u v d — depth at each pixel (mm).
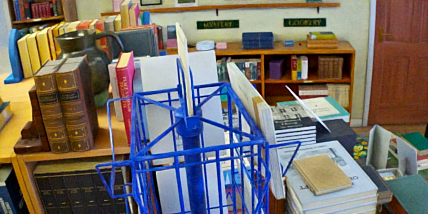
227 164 922
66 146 811
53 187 869
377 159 1692
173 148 660
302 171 968
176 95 658
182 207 446
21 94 1196
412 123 3937
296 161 1013
